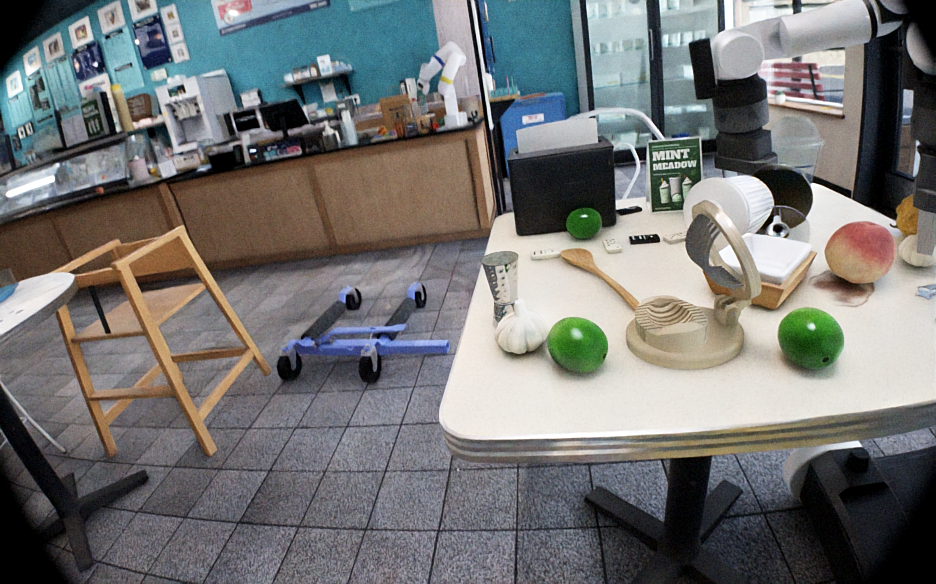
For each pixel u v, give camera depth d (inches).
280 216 131.11
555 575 37.81
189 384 77.74
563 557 39.29
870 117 92.71
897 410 12.61
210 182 128.06
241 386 74.73
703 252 16.37
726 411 14.39
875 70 88.24
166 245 64.14
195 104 189.88
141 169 135.07
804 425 13.31
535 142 33.14
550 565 38.79
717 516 38.06
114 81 212.21
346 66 195.25
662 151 32.73
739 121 26.93
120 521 49.20
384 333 75.13
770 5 129.39
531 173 31.49
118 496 52.48
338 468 54.17
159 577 41.70
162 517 49.53
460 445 15.74
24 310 38.57
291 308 102.05
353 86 204.34
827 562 32.74
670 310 19.06
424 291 92.59
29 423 71.64
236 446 60.46
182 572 42.19
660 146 32.71
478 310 23.91
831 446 35.33
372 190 124.78
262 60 203.02
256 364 75.20
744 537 37.24
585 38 158.84
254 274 129.45
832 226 26.22
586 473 47.73
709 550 36.96
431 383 67.36
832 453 34.06
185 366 84.20
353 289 93.58
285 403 68.39
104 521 49.23
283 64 202.99
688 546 34.05
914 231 22.32
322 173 124.24
